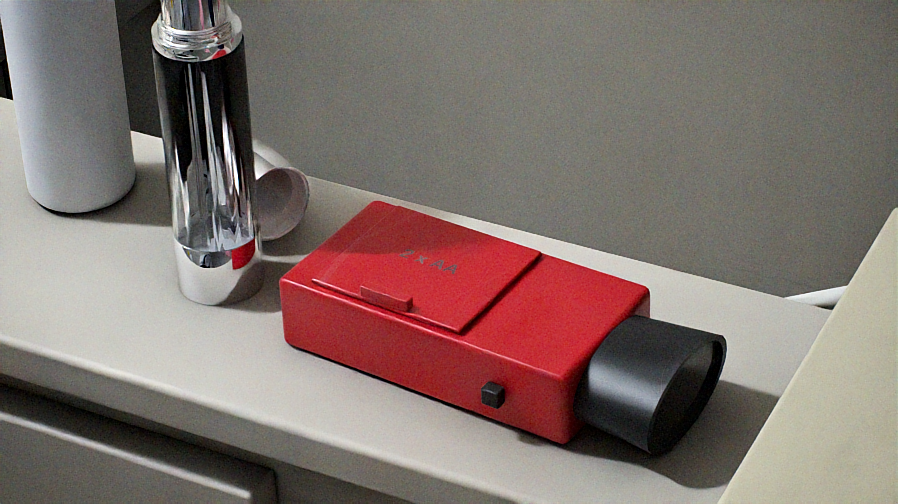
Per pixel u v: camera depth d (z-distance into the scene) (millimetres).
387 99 2434
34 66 844
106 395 807
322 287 787
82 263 856
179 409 792
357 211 881
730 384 784
